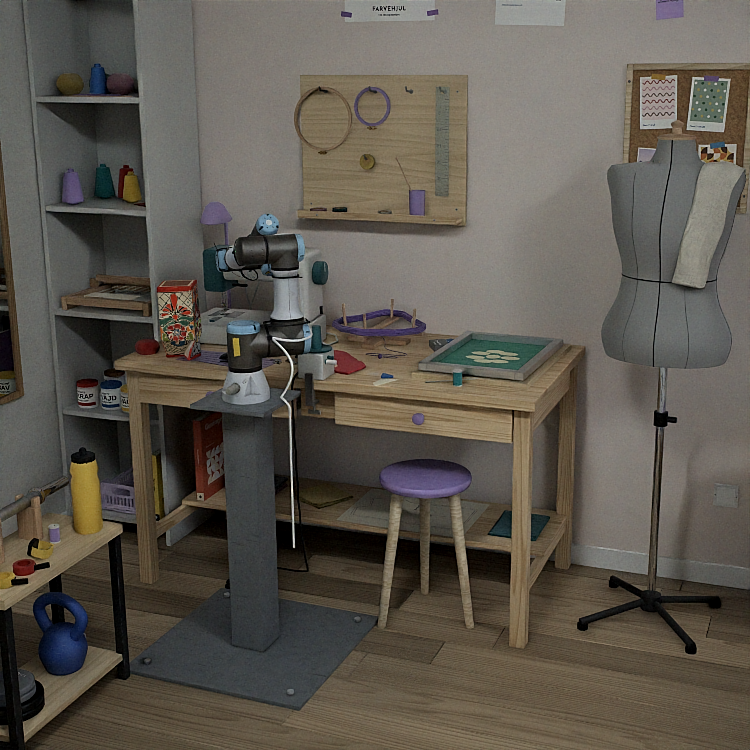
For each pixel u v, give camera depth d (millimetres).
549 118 3570
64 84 3817
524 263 3711
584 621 3453
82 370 4181
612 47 3453
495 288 3767
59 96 3806
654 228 3127
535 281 3713
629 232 3179
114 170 4143
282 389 3266
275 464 4232
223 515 4333
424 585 3677
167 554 4004
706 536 3719
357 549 4028
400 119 3718
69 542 2998
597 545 3860
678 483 3709
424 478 3402
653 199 3134
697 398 3620
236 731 2964
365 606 3617
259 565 3254
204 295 4131
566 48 3501
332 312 3998
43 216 3916
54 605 3233
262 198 3986
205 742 2919
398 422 3310
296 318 3142
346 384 3313
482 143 3664
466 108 3633
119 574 3131
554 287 3696
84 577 3838
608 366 3696
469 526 3727
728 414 3598
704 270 3130
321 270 3622
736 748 2874
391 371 3428
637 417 3703
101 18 4012
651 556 3471
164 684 3186
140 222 4158
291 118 3875
